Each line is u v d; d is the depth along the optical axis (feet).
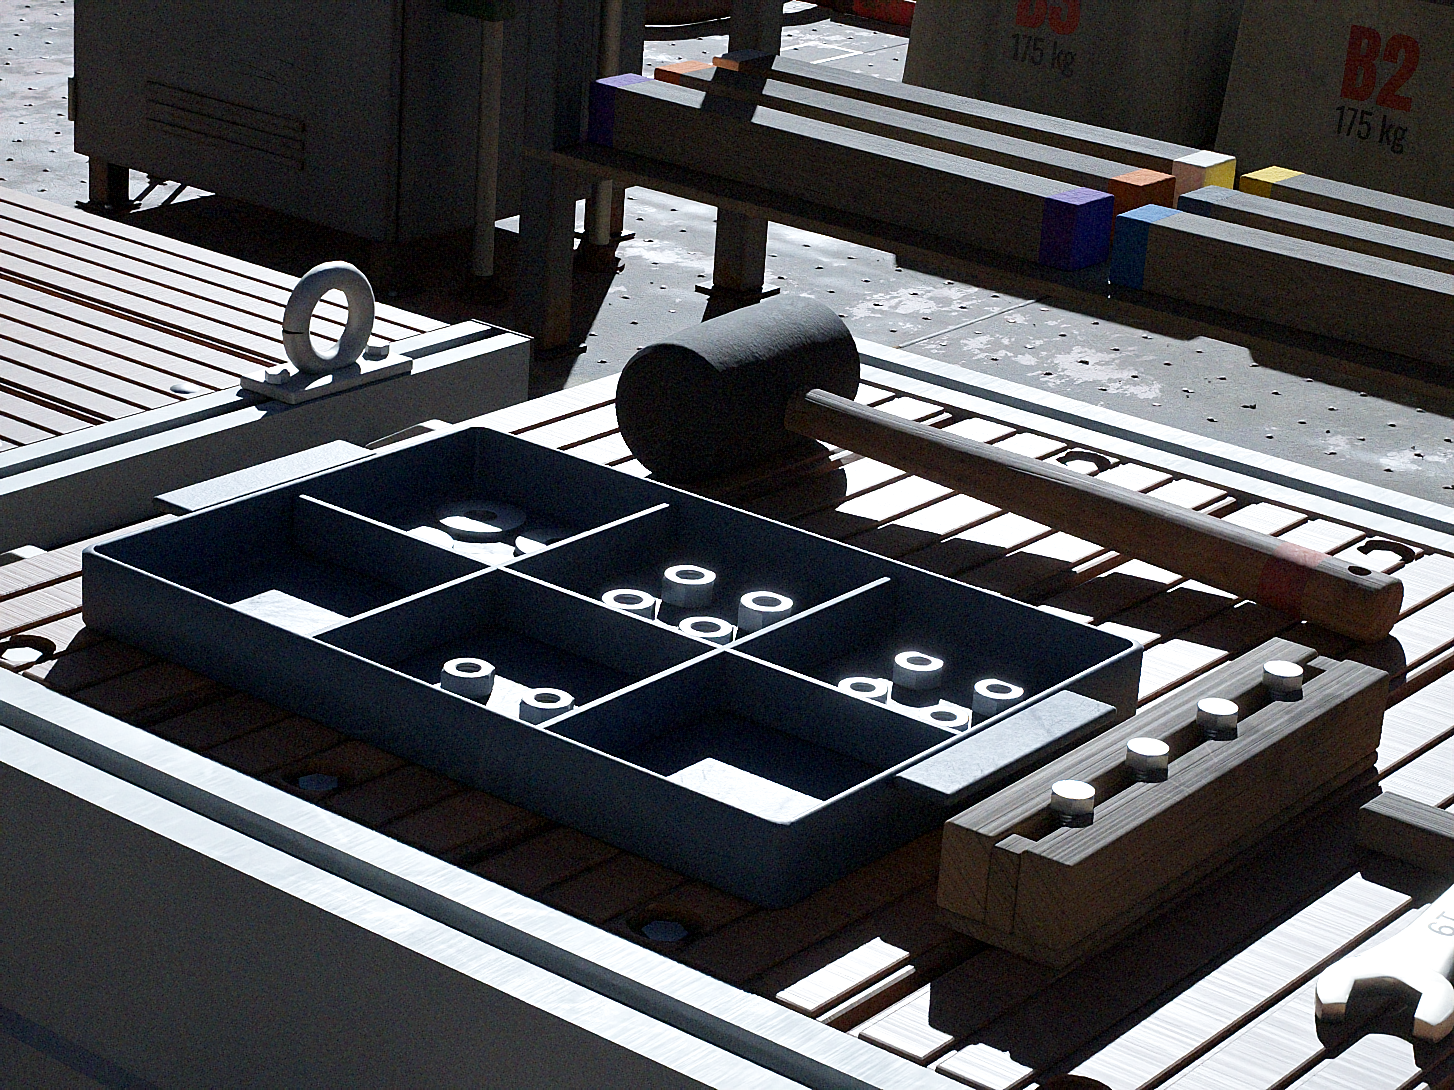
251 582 4.000
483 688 3.715
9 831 3.527
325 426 6.207
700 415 4.389
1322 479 4.656
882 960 3.216
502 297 13.757
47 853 3.495
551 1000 3.093
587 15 14.191
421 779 3.536
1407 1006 3.195
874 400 4.869
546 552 3.963
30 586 3.980
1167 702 3.571
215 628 3.713
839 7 19.886
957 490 4.355
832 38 19.188
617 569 4.086
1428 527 4.560
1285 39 15.407
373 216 13.583
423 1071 3.202
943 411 4.855
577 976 3.213
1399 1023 3.161
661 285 14.154
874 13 19.737
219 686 3.751
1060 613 4.112
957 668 3.889
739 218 13.952
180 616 3.746
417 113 13.500
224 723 3.639
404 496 4.260
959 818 3.261
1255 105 15.567
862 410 4.439
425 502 4.292
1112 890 3.260
